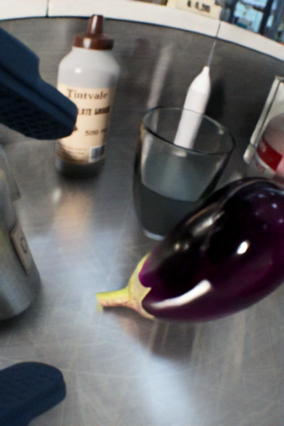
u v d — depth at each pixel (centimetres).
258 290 15.3
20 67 5.7
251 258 14.5
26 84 6.1
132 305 21.0
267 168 25.4
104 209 30.6
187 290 16.8
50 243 25.8
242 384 18.8
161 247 19.3
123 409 16.2
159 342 20.8
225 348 21.2
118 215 30.3
